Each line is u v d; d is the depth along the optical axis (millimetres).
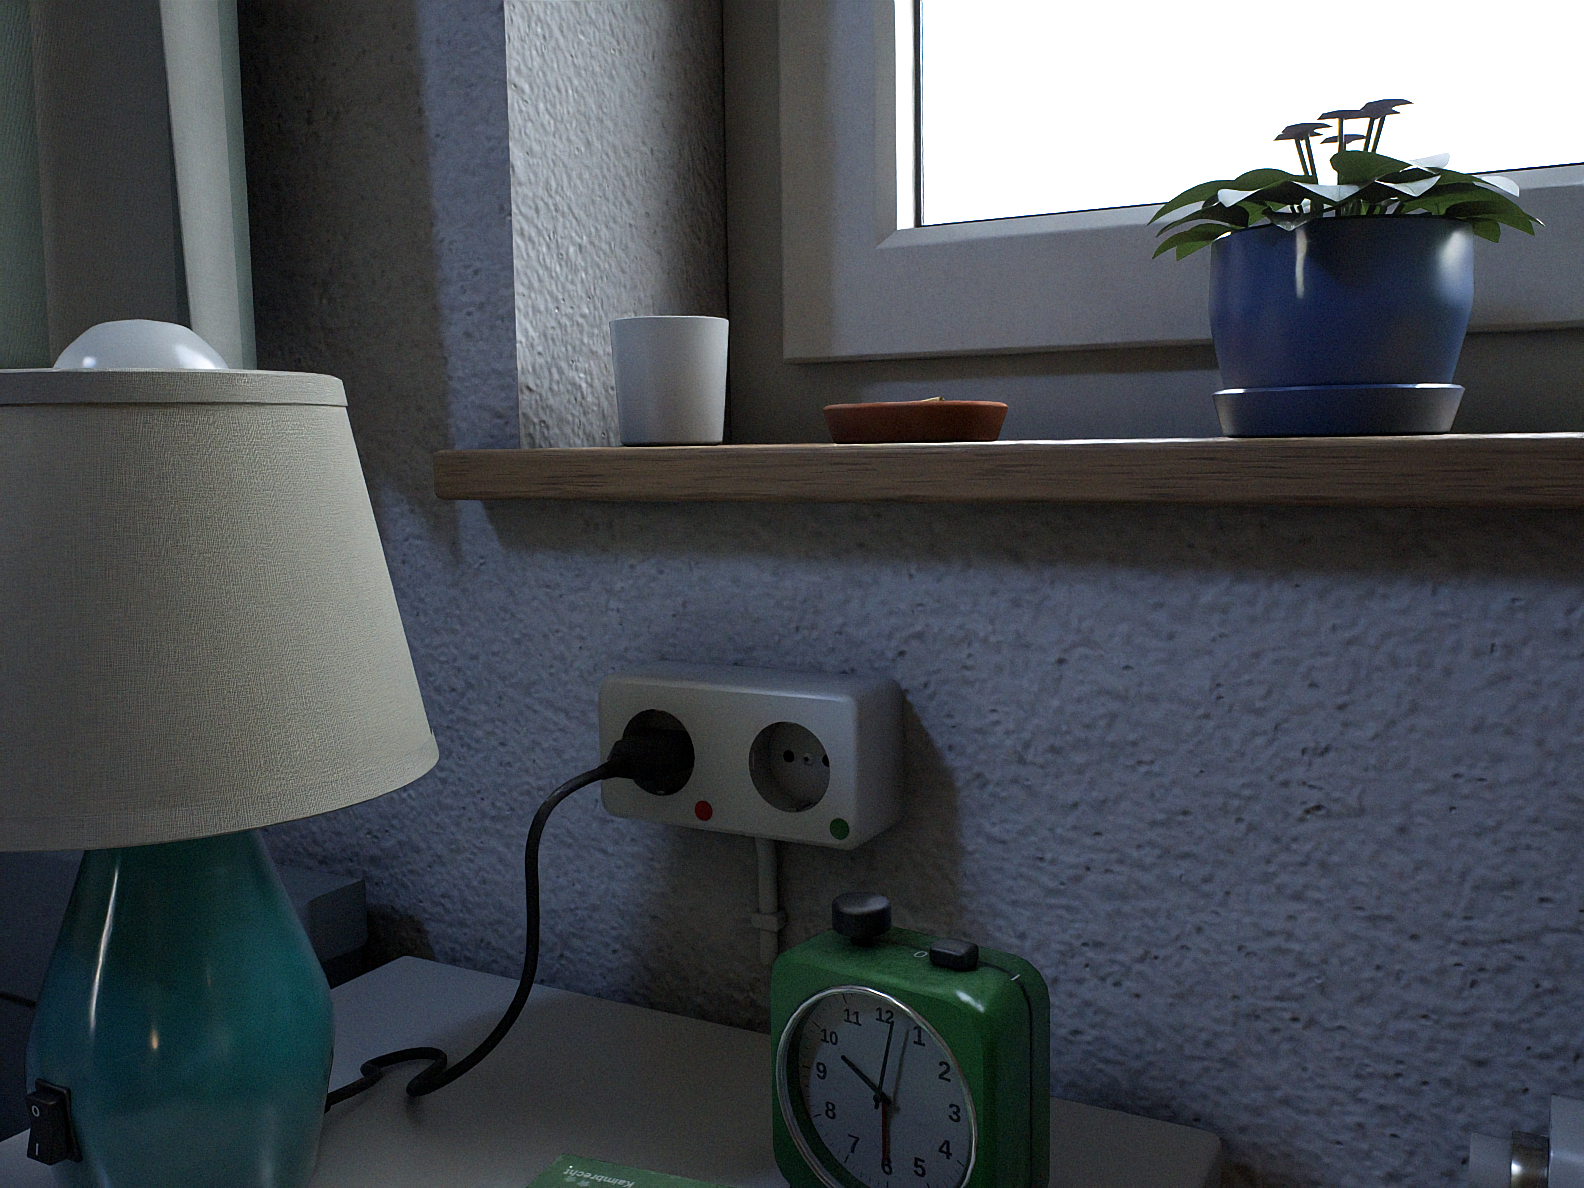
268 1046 462
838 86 779
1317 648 515
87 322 640
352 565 456
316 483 446
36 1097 444
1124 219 713
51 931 800
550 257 701
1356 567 506
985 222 754
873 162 774
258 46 744
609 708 621
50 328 629
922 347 771
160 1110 443
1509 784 489
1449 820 500
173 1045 445
